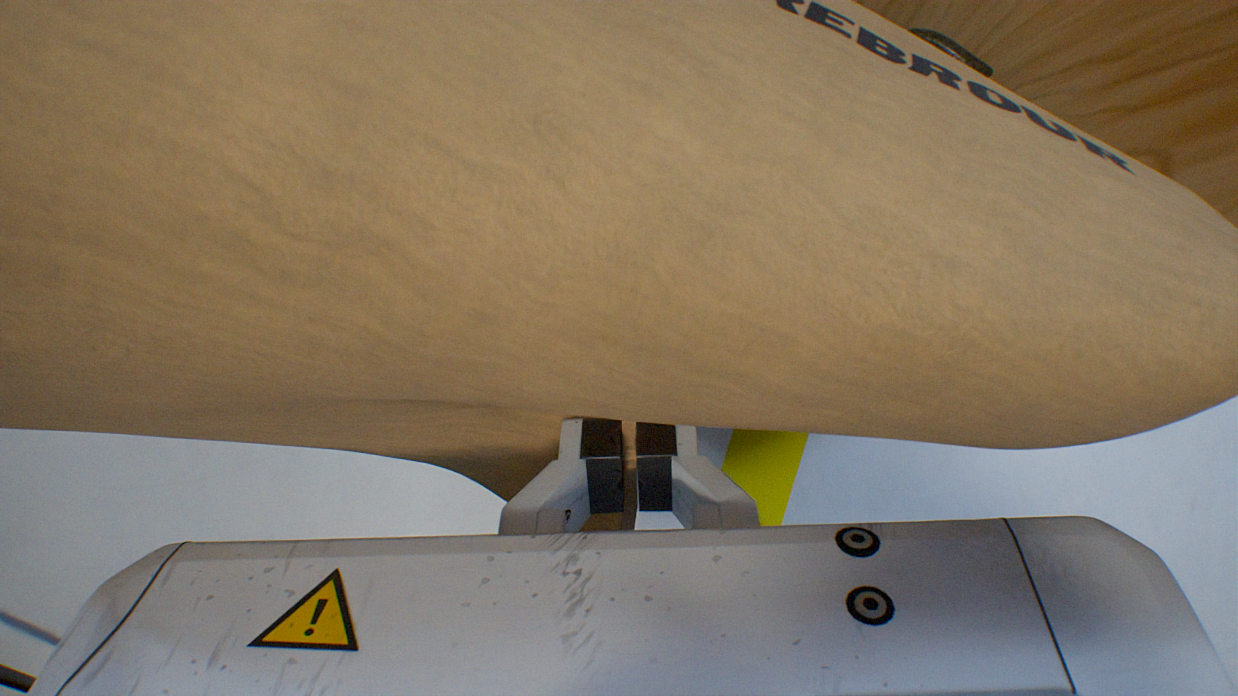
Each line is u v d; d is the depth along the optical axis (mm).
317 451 432
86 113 91
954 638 142
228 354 118
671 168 103
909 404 118
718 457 439
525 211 100
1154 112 301
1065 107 349
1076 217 113
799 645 142
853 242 106
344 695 137
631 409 128
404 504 432
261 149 95
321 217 99
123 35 90
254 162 96
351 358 117
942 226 108
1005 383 112
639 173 102
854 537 160
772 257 104
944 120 118
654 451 197
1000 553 156
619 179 102
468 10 102
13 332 111
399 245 101
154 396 154
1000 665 137
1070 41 350
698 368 113
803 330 107
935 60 141
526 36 103
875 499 440
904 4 377
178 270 102
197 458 430
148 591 154
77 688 135
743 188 105
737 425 135
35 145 91
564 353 112
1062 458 445
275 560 160
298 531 429
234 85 94
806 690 135
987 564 154
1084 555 155
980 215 110
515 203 100
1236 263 114
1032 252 109
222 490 429
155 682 139
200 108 93
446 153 99
